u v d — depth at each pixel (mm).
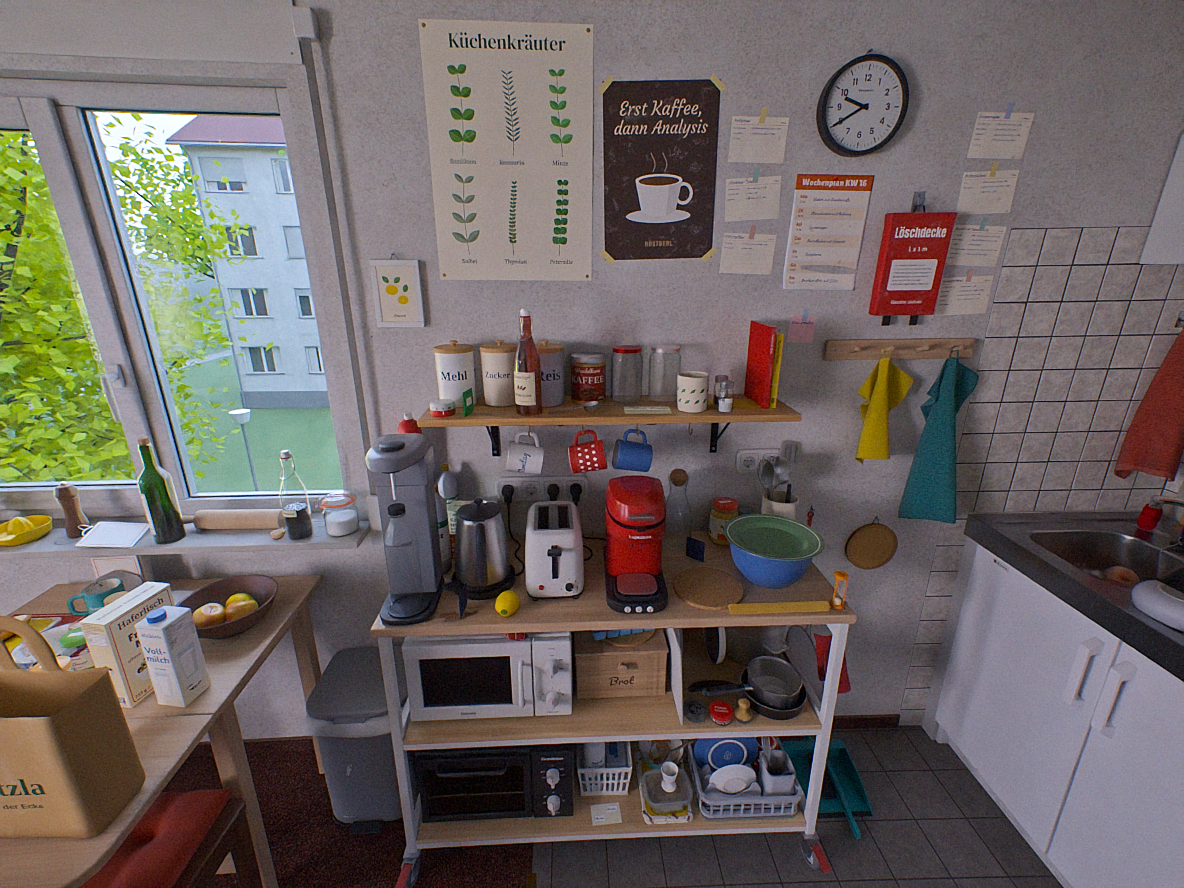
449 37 1305
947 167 1447
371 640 1842
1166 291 1580
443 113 1355
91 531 1567
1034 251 1527
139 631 1171
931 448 1631
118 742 992
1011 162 1451
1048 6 1345
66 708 895
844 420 1663
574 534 1357
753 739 1646
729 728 1451
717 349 1575
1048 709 1513
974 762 1791
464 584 1348
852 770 1848
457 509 1552
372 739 1598
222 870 1473
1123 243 1532
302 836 1682
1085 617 1400
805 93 1377
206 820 1245
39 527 1582
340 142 1367
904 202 1470
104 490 1675
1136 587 1328
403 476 1285
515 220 1438
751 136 1401
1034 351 1619
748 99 1375
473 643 1389
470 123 1364
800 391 1627
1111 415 1695
